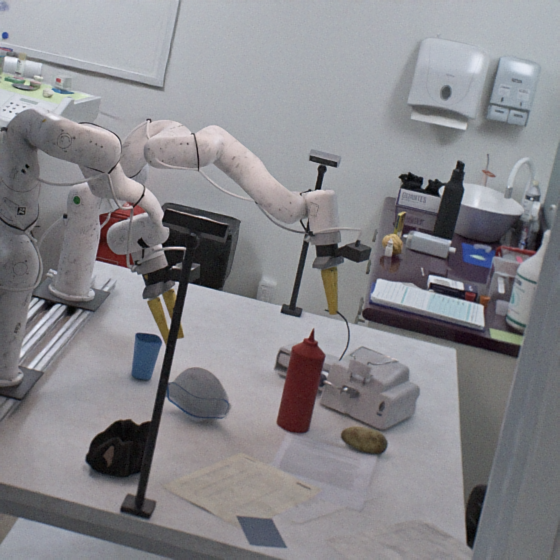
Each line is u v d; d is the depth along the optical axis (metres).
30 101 5.276
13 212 3.039
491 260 5.120
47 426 3.029
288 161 5.907
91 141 3.012
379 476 3.122
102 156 3.034
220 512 2.793
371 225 5.884
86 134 3.007
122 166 3.654
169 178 6.007
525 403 1.920
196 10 5.886
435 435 3.428
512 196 5.766
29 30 6.011
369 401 3.404
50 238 6.138
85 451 2.945
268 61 5.863
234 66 5.891
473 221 5.317
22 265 3.053
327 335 4.008
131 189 3.159
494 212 5.272
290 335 3.942
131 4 5.918
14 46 6.024
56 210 6.116
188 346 3.689
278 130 5.896
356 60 5.799
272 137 5.905
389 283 4.472
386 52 5.773
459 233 5.405
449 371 3.917
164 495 2.819
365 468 3.144
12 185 3.027
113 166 3.065
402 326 4.226
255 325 3.967
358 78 5.807
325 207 3.488
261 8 5.837
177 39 5.917
